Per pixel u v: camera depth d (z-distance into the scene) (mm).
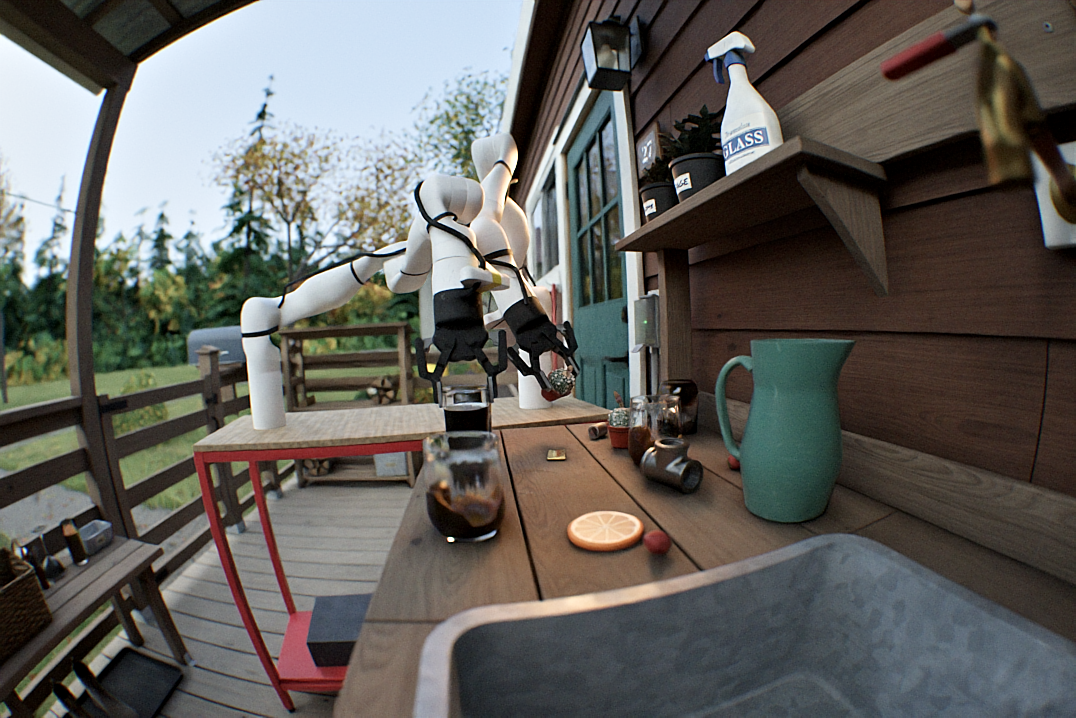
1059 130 106
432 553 366
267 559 1632
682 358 885
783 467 364
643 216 1183
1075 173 97
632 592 292
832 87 372
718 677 295
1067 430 150
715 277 837
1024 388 211
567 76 1964
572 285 2186
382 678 196
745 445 415
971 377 283
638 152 1114
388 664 210
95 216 823
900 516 324
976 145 224
